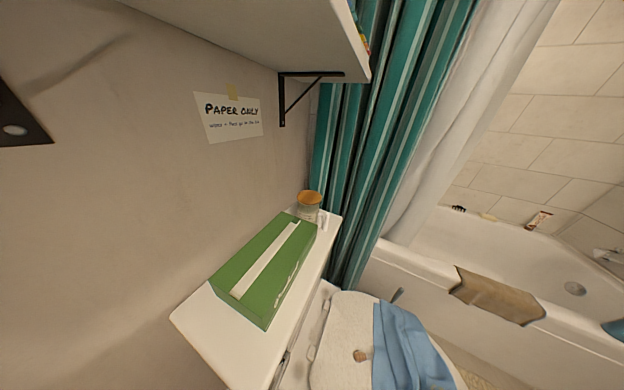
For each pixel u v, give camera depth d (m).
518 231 0.952
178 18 0.147
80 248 0.150
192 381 0.354
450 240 1.157
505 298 0.560
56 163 0.126
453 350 0.759
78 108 0.128
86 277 0.159
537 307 0.533
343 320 0.497
